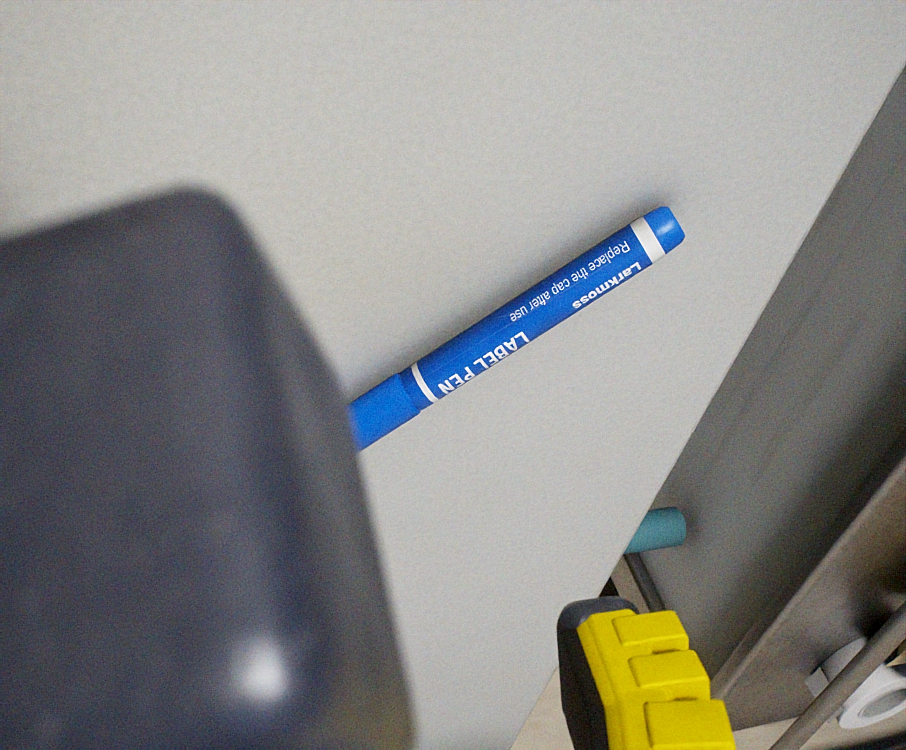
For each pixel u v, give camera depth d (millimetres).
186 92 238
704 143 297
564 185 292
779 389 510
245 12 228
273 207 267
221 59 234
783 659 540
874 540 471
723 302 350
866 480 450
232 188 260
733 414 543
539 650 494
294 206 269
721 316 355
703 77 280
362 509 58
